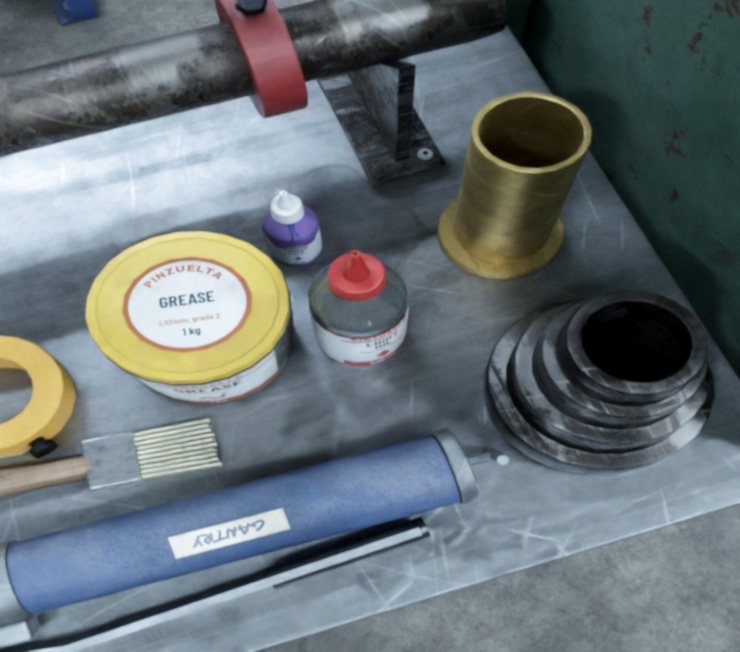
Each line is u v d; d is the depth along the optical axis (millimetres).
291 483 617
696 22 617
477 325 717
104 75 622
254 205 764
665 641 1376
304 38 636
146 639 629
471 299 726
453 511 660
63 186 775
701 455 673
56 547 601
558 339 598
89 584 597
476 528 655
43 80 620
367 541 631
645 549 1431
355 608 634
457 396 694
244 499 612
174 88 632
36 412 665
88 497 669
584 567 1422
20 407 697
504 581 1416
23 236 757
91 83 622
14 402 699
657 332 611
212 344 610
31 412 665
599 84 787
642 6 672
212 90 641
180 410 694
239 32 612
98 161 785
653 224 799
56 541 606
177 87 633
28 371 677
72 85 620
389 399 694
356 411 691
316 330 652
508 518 657
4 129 621
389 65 663
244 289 626
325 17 638
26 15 1881
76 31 1862
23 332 722
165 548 599
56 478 660
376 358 677
